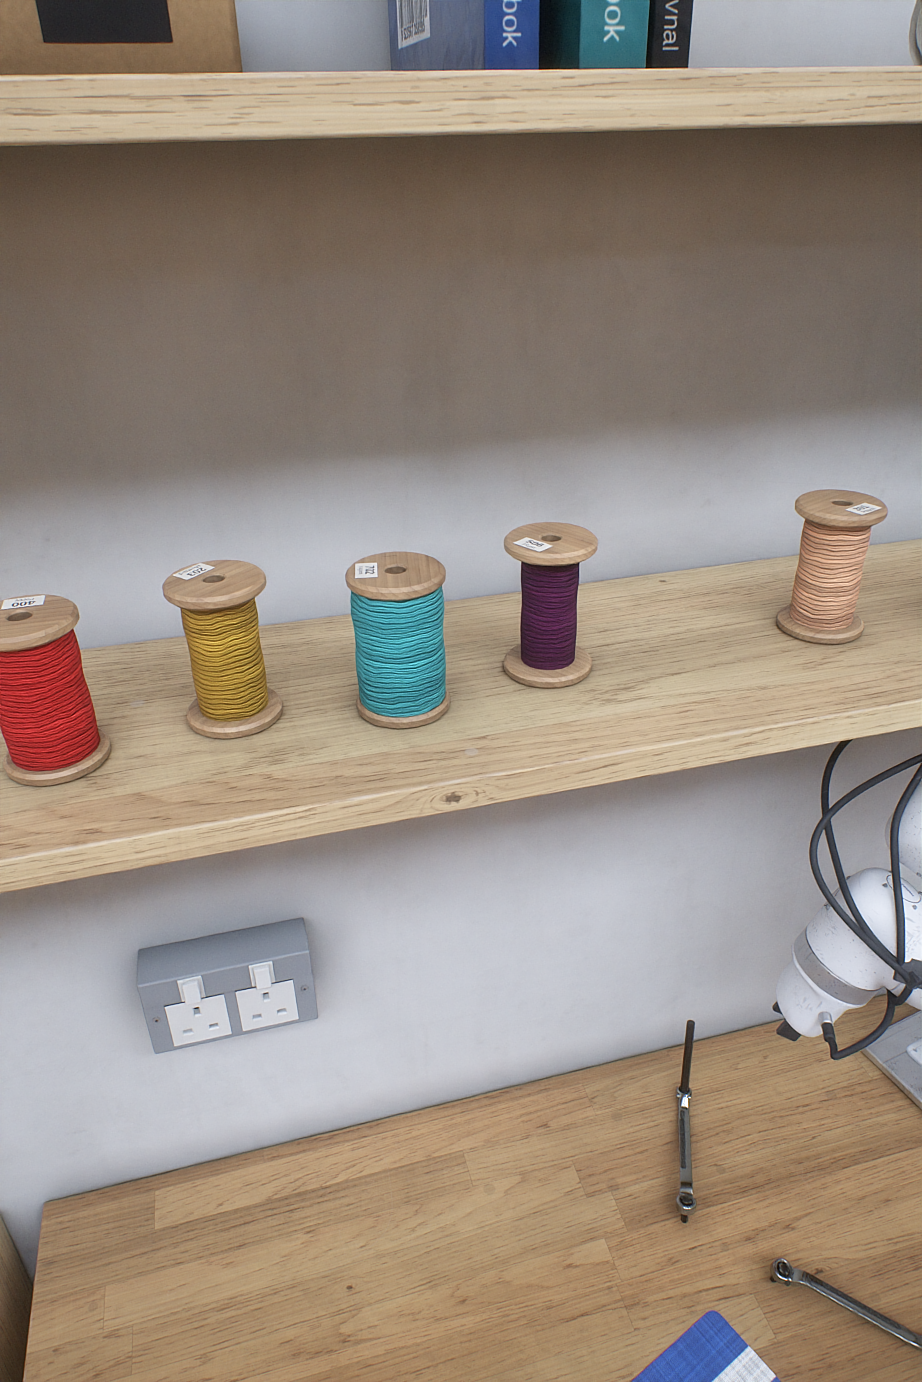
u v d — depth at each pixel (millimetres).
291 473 679
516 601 753
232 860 826
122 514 662
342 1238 924
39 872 503
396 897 895
